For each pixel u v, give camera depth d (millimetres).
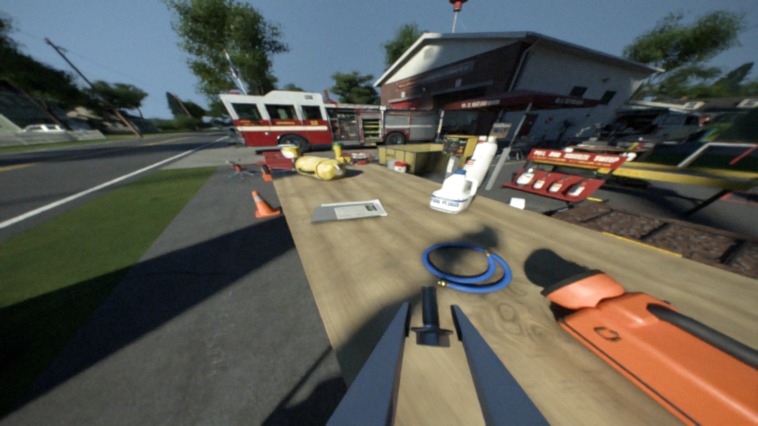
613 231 1685
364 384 72
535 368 313
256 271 1506
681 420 254
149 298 1274
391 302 431
